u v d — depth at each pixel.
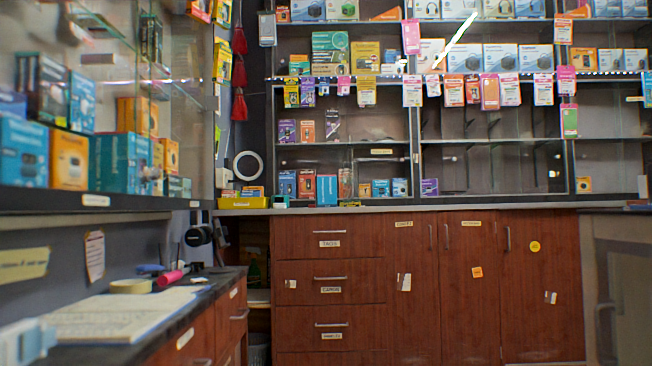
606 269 0.859
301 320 1.877
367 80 2.226
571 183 2.224
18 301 0.681
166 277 1.025
